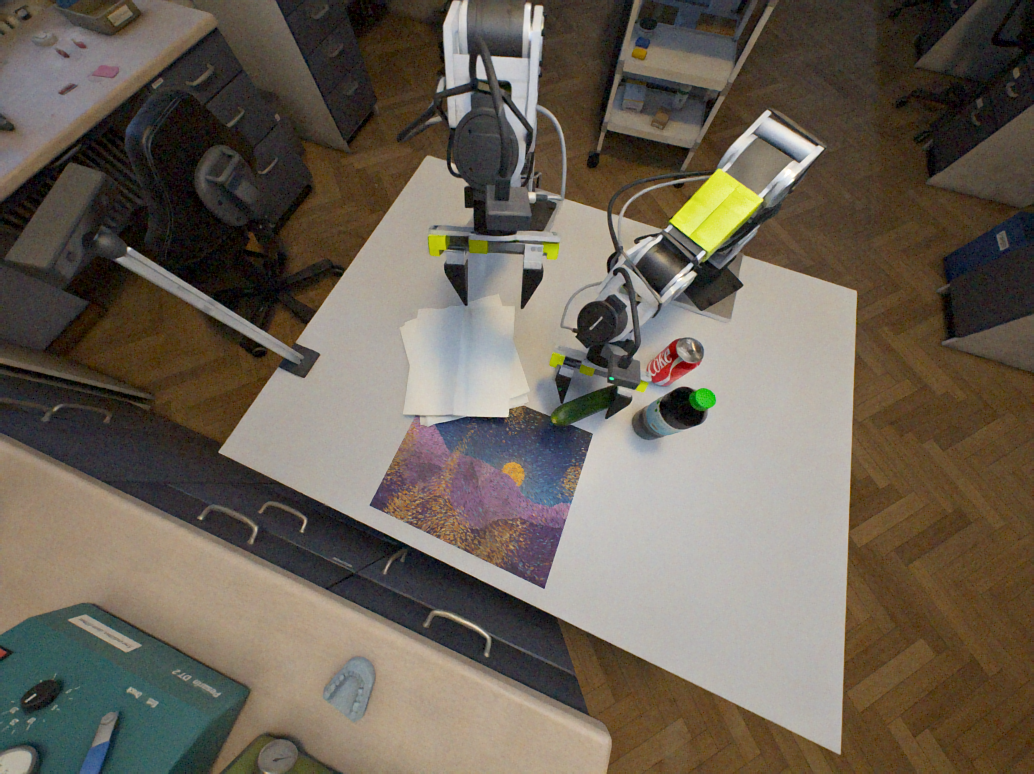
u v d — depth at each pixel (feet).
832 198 6.643
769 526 1.834
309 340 2.202
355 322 2.253
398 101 7.543
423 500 1.854
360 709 1.460
